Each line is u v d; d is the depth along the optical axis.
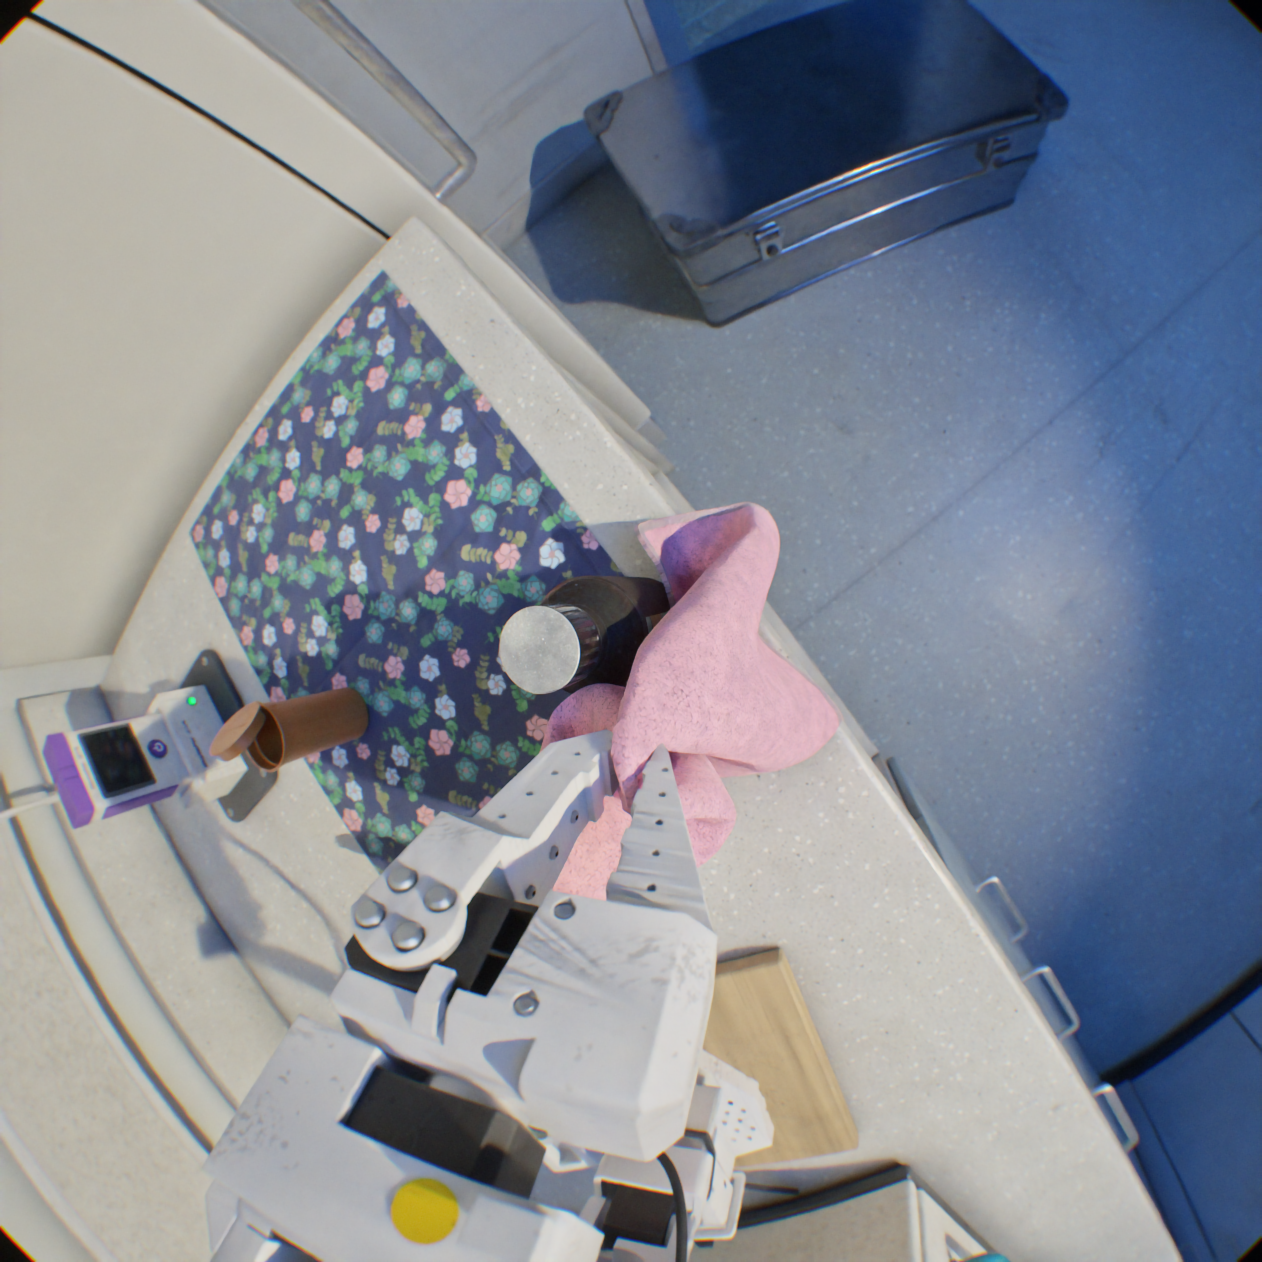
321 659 0.380
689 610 0.206
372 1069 0.078
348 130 0.263
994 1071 0.277
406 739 0.364
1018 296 0.966
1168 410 0.894
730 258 0.902
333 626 0.374
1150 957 0.973
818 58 0.711
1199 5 0.596
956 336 1.017
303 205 0.289
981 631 1.062
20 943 0.269
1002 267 0.967
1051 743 1.034
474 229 0.955
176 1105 0.311
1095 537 0.976
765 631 0.300
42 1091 0.211
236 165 0.232
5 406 0.228
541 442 0.323
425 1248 0.050
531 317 0.564
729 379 1.155
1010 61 0.612
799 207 0.784
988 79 0.633
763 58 0.736
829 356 1.094
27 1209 0.146
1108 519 0.963
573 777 0.147
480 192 1.059
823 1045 0.307
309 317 0.377
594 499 0.317
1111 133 0.822
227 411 0.393
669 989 0.087
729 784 0.310
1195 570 0.909
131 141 0.172
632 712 0.162
